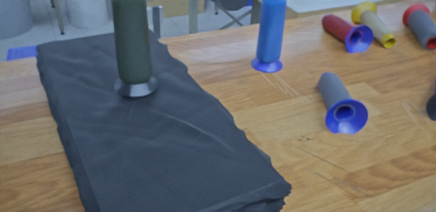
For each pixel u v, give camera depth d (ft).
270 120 2.286
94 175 1.582
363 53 3.020
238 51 2.980
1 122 2.183
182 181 1.568
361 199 1.820
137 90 2.011
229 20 9.911
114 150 1.697
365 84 2.650
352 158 2.046
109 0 10.698
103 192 1.506
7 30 8.565
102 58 2.355
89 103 1.989
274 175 1.613
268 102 2.437
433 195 1.854
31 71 2.633
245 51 2.984
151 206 1.463
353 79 2.698
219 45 3.050
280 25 2.588
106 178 1.577
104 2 9.205
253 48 3.029
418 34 3.144
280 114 2.338
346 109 2.292
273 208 1.632
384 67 2.851
